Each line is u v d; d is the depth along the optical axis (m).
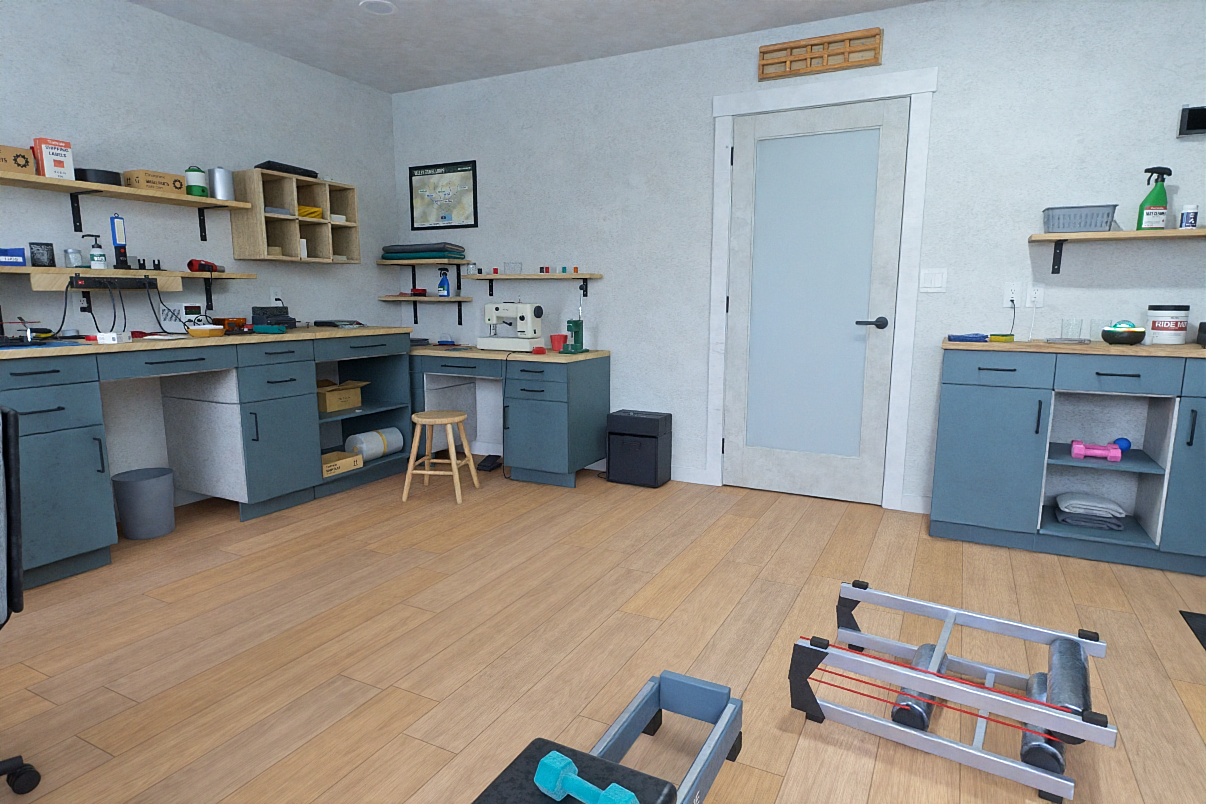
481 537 3.138
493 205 4.434
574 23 3.451
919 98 3.241
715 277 3.816
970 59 3.141
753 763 1.628
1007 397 2.885
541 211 4.279
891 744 1.699
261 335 3.261
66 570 2.676
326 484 3.762
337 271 4.390
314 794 1.523
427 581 2.655
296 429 3.481
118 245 3.073
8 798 1.508
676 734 1.735
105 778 1.571
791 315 3.688
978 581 2.670
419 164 4.657
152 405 3.443
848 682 1.970
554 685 1.951
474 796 1.518
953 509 3.043
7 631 2.253
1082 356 2.745
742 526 3.298
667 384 4.060
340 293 4.425
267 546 3.018
